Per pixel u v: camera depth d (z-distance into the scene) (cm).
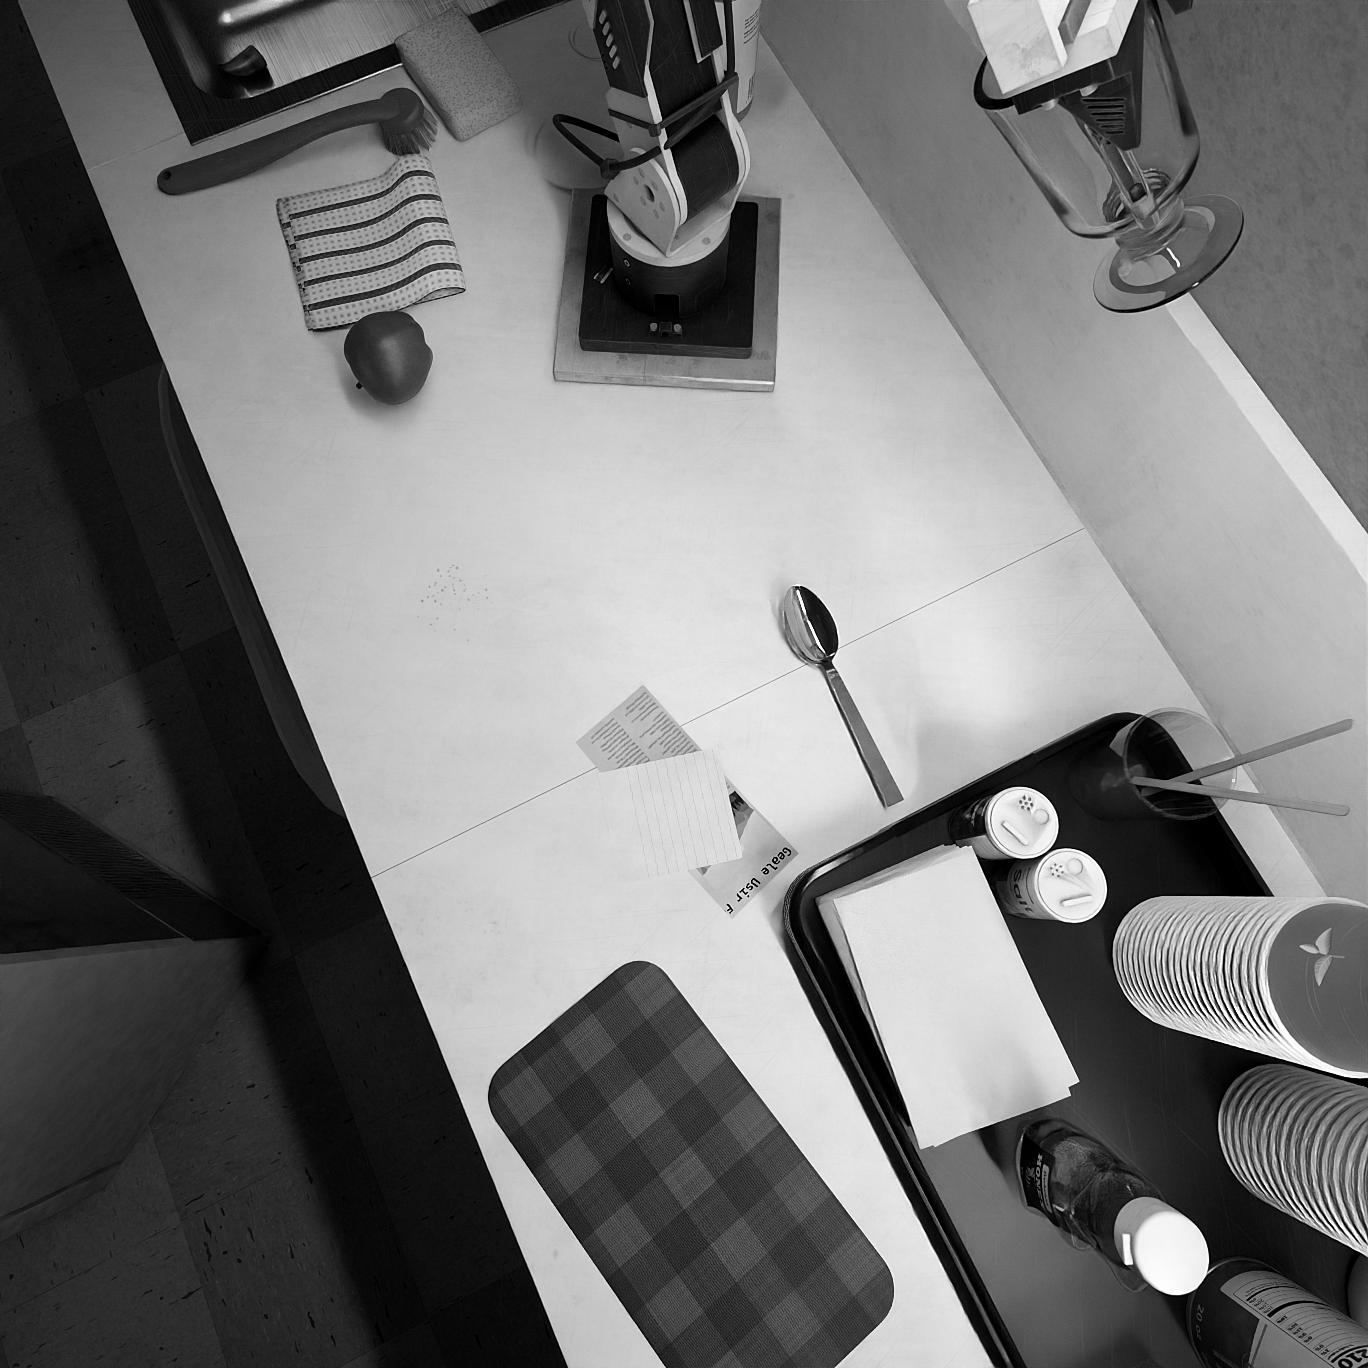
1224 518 55.7
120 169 77.2
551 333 73.3
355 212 75.3
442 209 75.2
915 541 68.8
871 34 66.6
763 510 69.4
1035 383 67.2
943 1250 56.8
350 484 69.9
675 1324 55.7
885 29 64.9
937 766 64.5
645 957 61.2
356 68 79.6
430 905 62.0
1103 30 28.6
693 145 56.6
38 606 163.1
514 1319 135.1
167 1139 141.2
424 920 61.8
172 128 78.3
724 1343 55.4
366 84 79.5
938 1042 55.2
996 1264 56.1
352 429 71.1
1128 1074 58.8
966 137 62.0
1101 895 53.3
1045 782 63.6
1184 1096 58.5
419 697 65.7
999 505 69.5
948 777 64.3
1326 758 56.8
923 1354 55.4
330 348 72.9
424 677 66.1
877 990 55.9
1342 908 44.3
